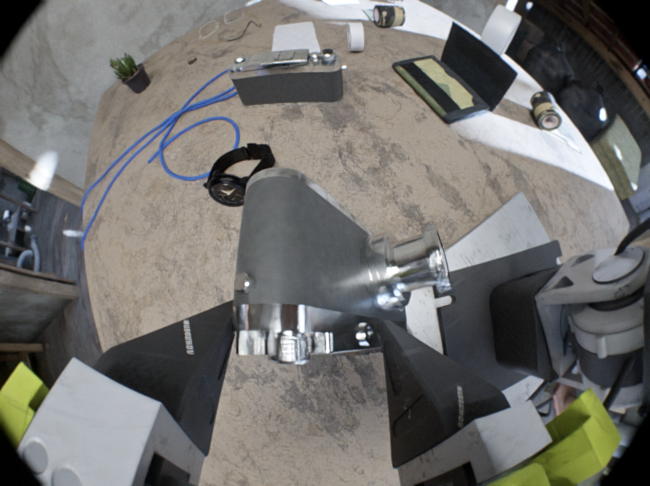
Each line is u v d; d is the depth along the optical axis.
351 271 0.100
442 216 0.209
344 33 0.304
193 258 0.218
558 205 0.200
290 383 0.183
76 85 0.324
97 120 0.326
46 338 1.051
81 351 1.012
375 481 0.147
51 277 0.910
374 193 0.220
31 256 1.228
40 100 0.249
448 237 0.204
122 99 0.329
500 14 0.161
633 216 0.889
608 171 0.841
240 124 0.257
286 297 0.066
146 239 0.229
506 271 0.172
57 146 0.415
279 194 0.081
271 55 0.200
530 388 0.145
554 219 0.197
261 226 0.076
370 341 0.092
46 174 0.427
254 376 0.186
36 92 0.219
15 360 0.720
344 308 0.086
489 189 0.213
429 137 0.233
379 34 0.299
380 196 0.219
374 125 0.241
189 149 0.256
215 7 0.405
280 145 0.243
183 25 0.407
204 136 0.259
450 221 0.208
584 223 0.189
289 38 0.301
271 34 0.320
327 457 0.160
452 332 0.165
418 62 0.253
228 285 0.209
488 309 0.166
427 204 0.214
